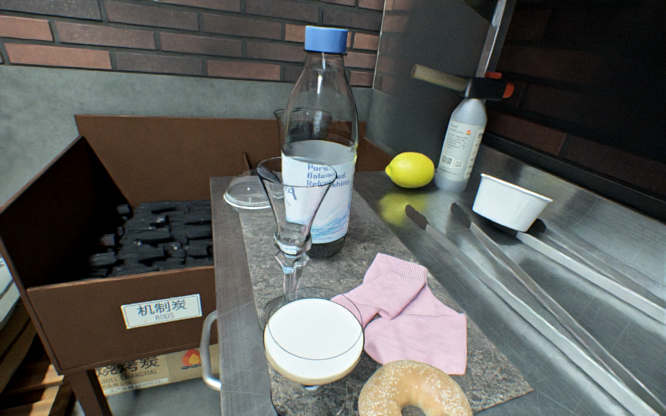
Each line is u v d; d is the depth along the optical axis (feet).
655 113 1.541
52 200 2.536
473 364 1.000
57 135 3.271
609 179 1.753
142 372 3.339
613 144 1.712
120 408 3.254
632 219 1.588
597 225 1.737
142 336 2.572
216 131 3.668
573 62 1.867
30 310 2.169
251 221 1.604
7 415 2.772
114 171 3.508
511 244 1.694
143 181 3.657
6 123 3.090
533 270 1.504
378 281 1.224
